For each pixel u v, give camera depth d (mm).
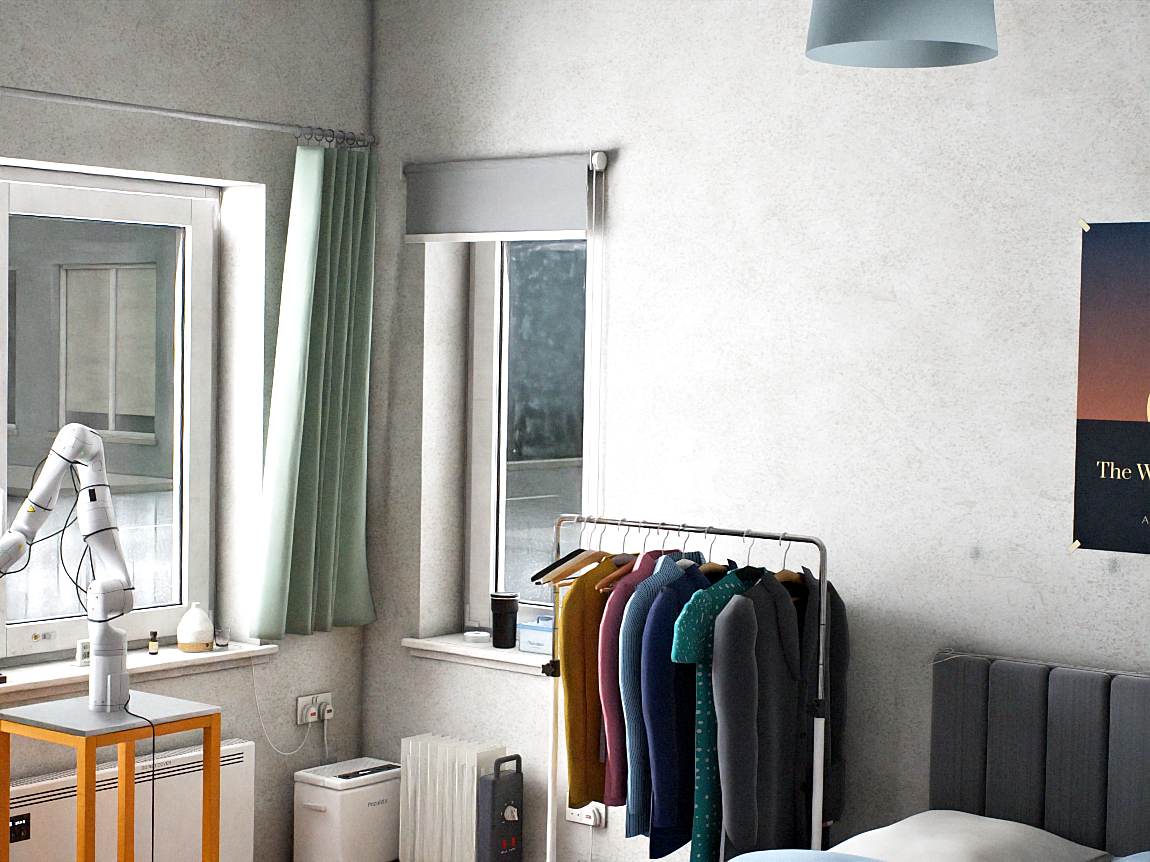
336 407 6069
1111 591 4804
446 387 6302
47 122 5366
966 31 3357
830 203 5274
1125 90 4753
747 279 5445
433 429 6263
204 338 6071
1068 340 4859
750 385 5447
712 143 5508
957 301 5045
